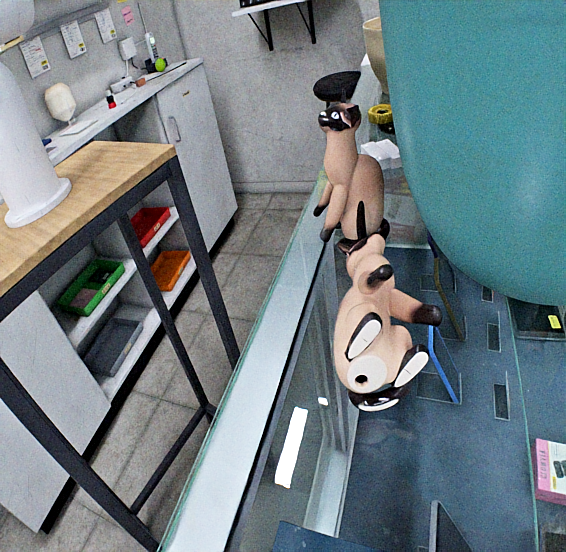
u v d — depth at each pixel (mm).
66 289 1525
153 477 1111
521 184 182
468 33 162
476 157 194
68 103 1334
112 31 1653
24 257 437
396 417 703
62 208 525
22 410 456
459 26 164
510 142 174
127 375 1541
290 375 296
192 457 1283
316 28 1899
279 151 2403
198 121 1867
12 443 993
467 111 184
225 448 242
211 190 2029
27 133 494
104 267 1584
